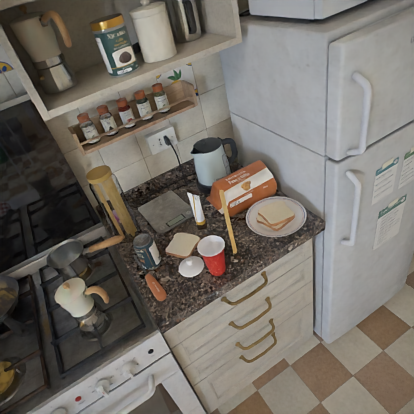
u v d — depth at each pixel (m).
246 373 1.411
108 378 0.933
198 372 1.208
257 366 1.441
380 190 1.114
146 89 1.201
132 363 0.943
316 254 1.287
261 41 0.974
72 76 0.914
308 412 1.450
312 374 1.561
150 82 1.196
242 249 1.048
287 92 0.981
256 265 0.991
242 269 0.988
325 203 1.078
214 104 1.372
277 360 1.503
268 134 1.179
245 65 1.101
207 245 0.980
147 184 1.374
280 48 0.918
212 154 1.210
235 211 1.155
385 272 1.499
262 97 1.103
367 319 1.705
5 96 0.997
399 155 1.070
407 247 1.492
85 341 0.972
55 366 0.930
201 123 1.385
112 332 0.975
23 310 1.115
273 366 1.626
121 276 1.115
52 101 0.856
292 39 0.863
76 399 0.901
